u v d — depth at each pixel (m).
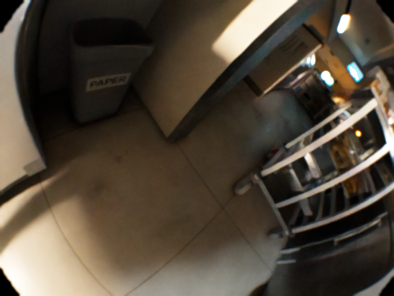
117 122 0.620
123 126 0.629
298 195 0.610
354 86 4.315
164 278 0.423
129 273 0.373
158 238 0.496
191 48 0.484
